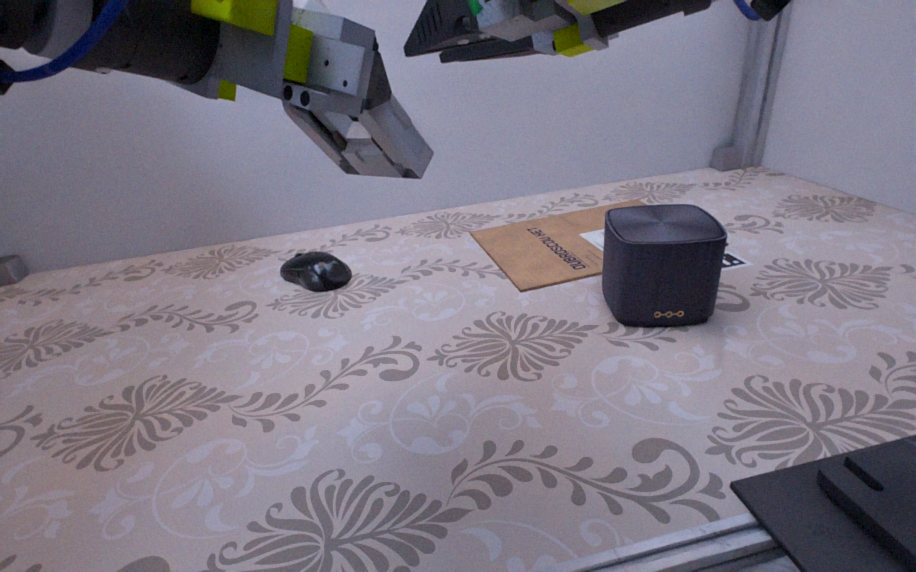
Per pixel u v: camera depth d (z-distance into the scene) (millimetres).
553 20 229
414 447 395
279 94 222
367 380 476
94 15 192
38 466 415
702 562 276
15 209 755
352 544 325
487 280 636
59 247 793
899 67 677
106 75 703
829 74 778
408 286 641
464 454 384
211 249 823
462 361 489
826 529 277
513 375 463
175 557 328
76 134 728
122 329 609
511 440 392
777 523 283
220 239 839
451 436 402
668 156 941
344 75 219
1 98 690
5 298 724
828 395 404
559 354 485
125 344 577
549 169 904
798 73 831
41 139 721
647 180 933
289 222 850
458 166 867
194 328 595
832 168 801
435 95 806
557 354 485
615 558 280
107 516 363
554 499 341
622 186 916
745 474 345
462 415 422
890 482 288
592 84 850
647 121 901
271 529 341
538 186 914
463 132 842
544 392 438
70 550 340
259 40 216
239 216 828
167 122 745
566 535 317
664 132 917
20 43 189
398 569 307
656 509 327
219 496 370
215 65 236
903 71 673
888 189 720
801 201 773
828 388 411
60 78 693
